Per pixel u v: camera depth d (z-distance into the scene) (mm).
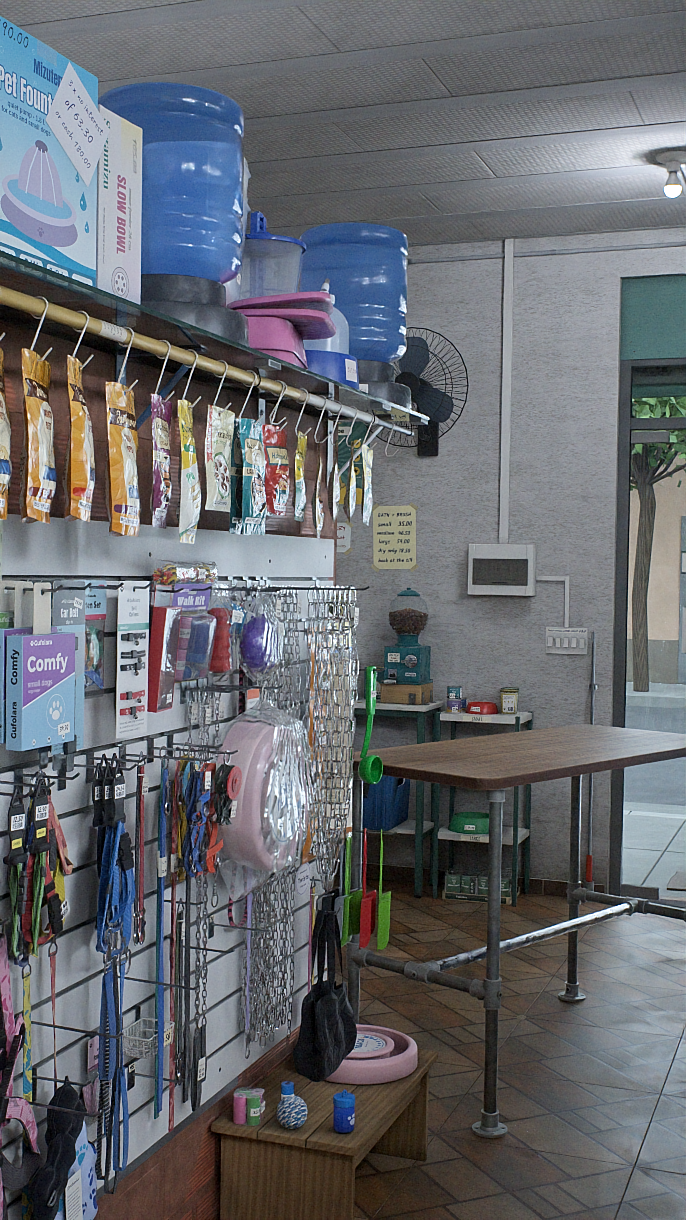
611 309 6107
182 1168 2863
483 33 3883
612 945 5414
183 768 2652
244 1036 3043
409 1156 3408
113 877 2223
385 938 3310
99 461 2475
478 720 6059
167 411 2300
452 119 4622
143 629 2396
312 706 3152
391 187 5439
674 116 4557
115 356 2516
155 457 2223
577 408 6167
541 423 6225
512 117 4593
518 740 4282
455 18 3782
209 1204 2991
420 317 6411
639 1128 3622
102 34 3935
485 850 6353
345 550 6560
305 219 5966
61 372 2353
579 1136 3564
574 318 6164
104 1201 2563
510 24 3817
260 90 4373
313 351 2983
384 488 6488
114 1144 2289
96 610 2299
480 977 4956
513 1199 3198
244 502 2549
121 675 2328
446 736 6407
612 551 6126
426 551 6423
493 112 4546
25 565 2189
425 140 4851
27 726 1976
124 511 2109
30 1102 2132
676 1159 3433
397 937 5482
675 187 4953
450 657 6393
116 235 2146
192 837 2433
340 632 3048
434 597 6414
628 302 6125
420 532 6431
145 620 2402
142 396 2620
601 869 6170
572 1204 3178
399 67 4155
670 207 5678
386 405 3229
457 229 6097
